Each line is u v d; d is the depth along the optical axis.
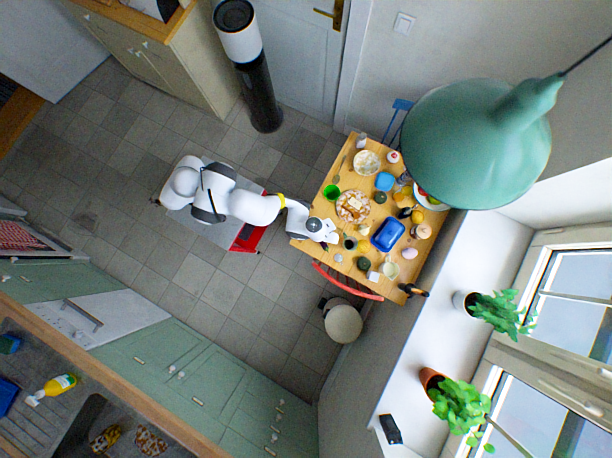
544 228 1.020
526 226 1.067
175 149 2.233
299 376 1.854
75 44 2.199
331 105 1.891
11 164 2.318
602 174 0.661
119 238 2.127
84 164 2.268
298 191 2.092
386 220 1.259
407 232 1.253
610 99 0.698
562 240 0.892
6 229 1.635
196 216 0.755
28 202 2.241
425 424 0.969
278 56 1.690
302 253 2.004
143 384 1.163
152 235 2.112
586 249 0.832
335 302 1.704
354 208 1.278
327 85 1.705
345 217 1.271
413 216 1.235
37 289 1.392
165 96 2.331
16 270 1.450
